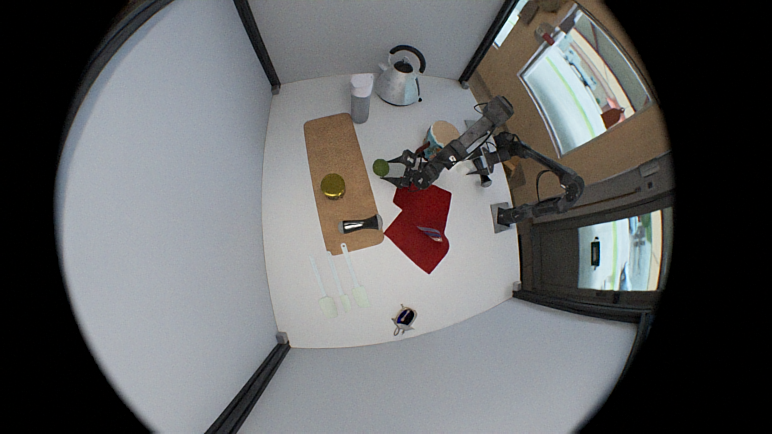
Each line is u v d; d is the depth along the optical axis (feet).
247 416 0.460
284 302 1.879
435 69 2.542
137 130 0.352
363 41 1.955
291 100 2.441
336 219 2.112
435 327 1.898
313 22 1.500
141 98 0.310
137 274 0.330
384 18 1.559
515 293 1.931
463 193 2.274
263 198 2.119
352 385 1.081
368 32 1.796
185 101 0.719
